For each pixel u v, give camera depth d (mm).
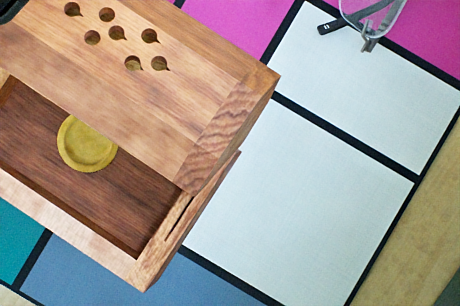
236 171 517
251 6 521
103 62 350
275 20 520
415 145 517
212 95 350
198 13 520
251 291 514
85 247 414
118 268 413
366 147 517
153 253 411
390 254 516
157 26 355
